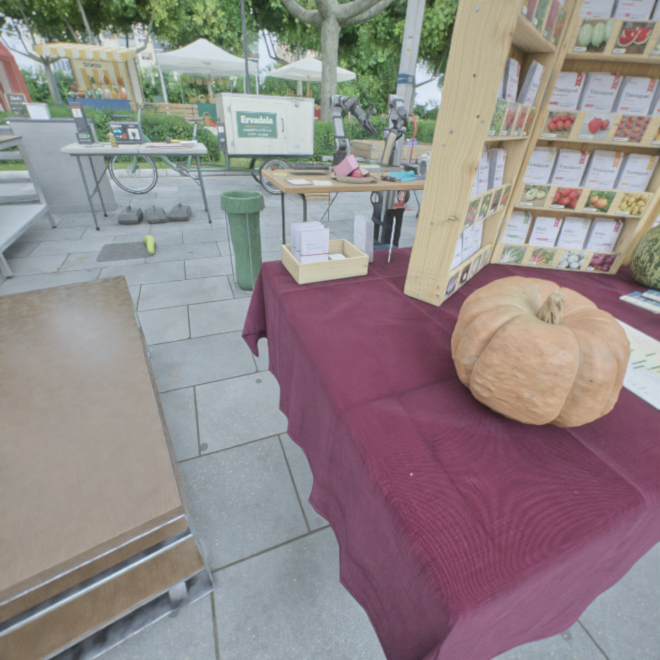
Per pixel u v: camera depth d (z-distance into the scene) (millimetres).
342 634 819
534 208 880
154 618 804
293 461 1221
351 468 463
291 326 677
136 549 812
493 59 499
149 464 704
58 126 3314
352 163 1904
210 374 1593
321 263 790
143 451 729
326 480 568
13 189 4538
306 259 790
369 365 554
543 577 335
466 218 648
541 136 788
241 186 5348
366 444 425
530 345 386
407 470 393
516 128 678
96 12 16930
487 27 488
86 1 15733
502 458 413
